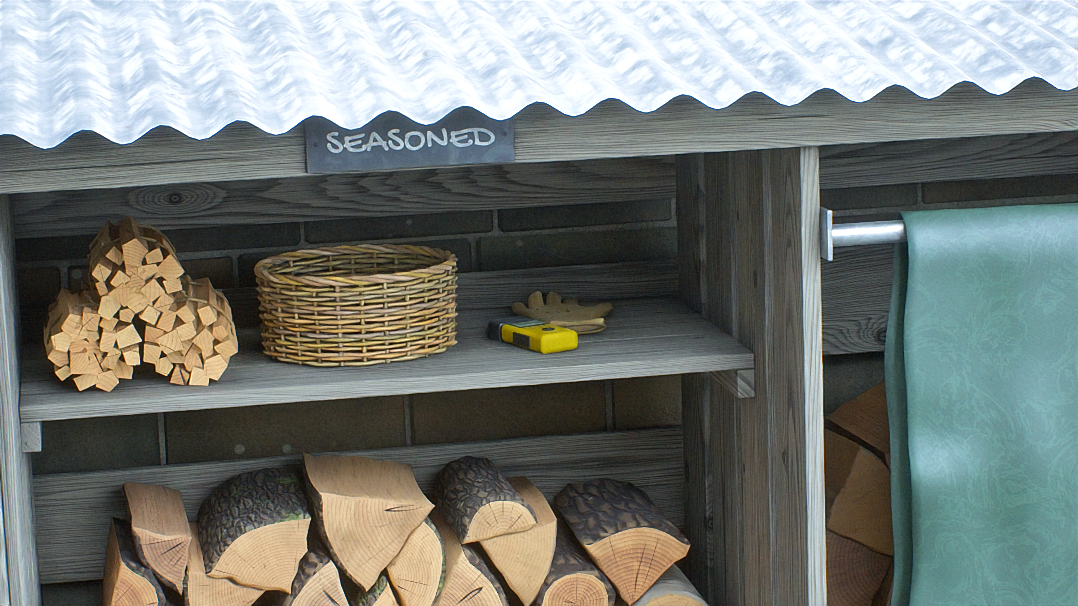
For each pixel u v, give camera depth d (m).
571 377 3.028
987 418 2.867
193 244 3.391
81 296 3.120
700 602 3.239
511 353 3.111
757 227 3.012
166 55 2.853
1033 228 2.843
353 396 2.985
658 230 3.504
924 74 2.768
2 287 2.683
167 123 2.571
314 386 2.974
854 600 3.292
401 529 3.166
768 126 2.781
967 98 2.816
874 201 3.549
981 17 3.012
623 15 3.046
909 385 2.838
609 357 3.066
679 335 3.190
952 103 2.814
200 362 2.997
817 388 2.864
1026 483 2.872
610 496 3.363
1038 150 3.530
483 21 2.971
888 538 3.285
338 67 2.817
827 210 2.809
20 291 3.362
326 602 3.156
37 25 3.021
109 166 2.662
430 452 3.448
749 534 3.148
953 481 2.859
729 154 3.127
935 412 2.850
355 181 3.367
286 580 3.141
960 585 2.892
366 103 2.654
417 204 3.387
